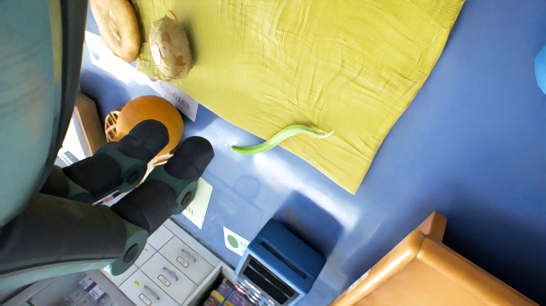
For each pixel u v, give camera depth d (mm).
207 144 99
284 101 253
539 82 125
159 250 1711
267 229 335
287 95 248
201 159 96
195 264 1707
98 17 314
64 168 77
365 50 195
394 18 175
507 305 177
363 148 233
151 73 335
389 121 210
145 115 303
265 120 276
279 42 223
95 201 80
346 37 197
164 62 259
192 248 1768
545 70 120
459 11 152
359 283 249
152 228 81
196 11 255
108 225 64
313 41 211
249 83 263
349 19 190
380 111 210
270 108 266
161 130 96
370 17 182
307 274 314
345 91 218
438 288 216
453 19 155
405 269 225
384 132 217
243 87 270
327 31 202
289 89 244
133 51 314
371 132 222
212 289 1816
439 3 157
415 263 216
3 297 1446
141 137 92
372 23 184
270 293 340
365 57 197
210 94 299
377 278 226
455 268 185
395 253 209
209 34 260
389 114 208
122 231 68
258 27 228
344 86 216
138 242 76
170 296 1554
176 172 92
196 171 95
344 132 236
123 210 76
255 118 282
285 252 323
